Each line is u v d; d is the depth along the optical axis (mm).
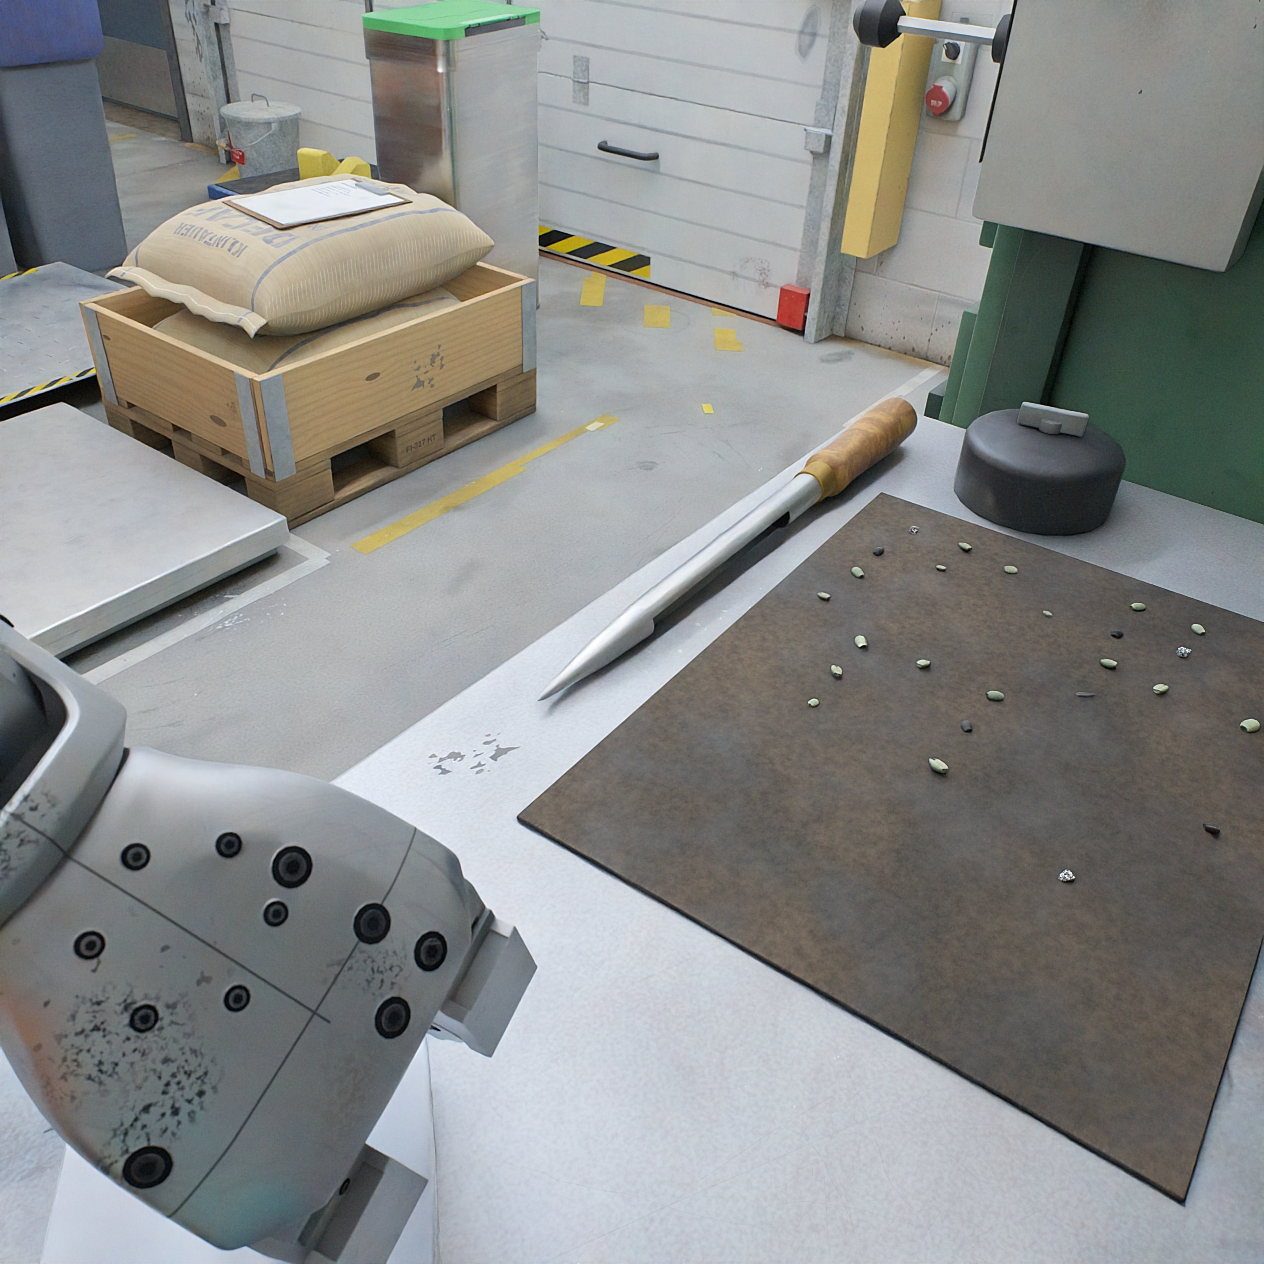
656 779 546
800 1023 442
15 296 3066
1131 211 794
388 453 2528
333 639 2047
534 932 472
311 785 230
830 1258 371
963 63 2773
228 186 3750
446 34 2610
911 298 3184
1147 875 510
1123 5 742
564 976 455
